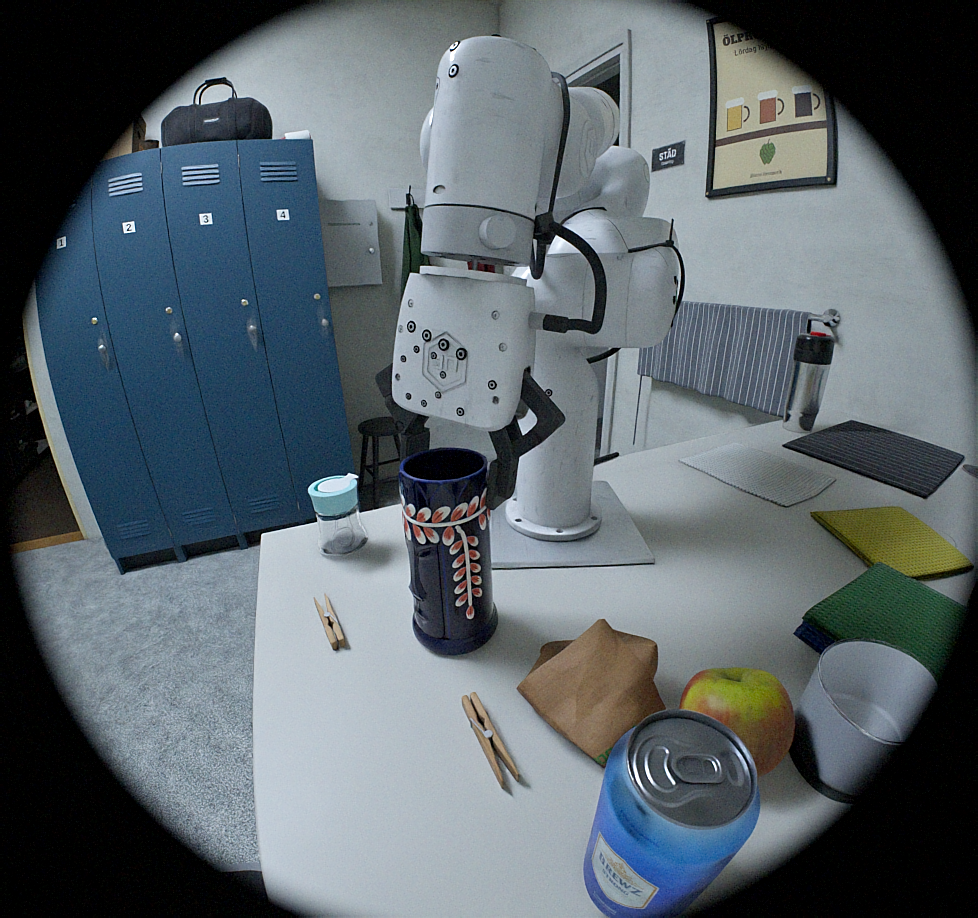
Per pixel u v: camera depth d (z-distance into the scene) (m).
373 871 0.211
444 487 0.304
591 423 0.482
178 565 1.940
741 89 1.058
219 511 1.945
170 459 1.778
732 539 0.516
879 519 0.522
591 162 0.315
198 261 1.576
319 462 2.072
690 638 0.373
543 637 0.382
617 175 0.563
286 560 0.494
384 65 1.968
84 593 1.706
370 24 1.854
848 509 0.570
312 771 0.267
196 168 1.450
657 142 1.397
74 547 2.044
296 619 0.404
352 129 2.031
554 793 0.255
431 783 0.262
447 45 2.043
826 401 1.080
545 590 0.440
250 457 1.927
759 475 0.675
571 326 0.273
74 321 1.439
